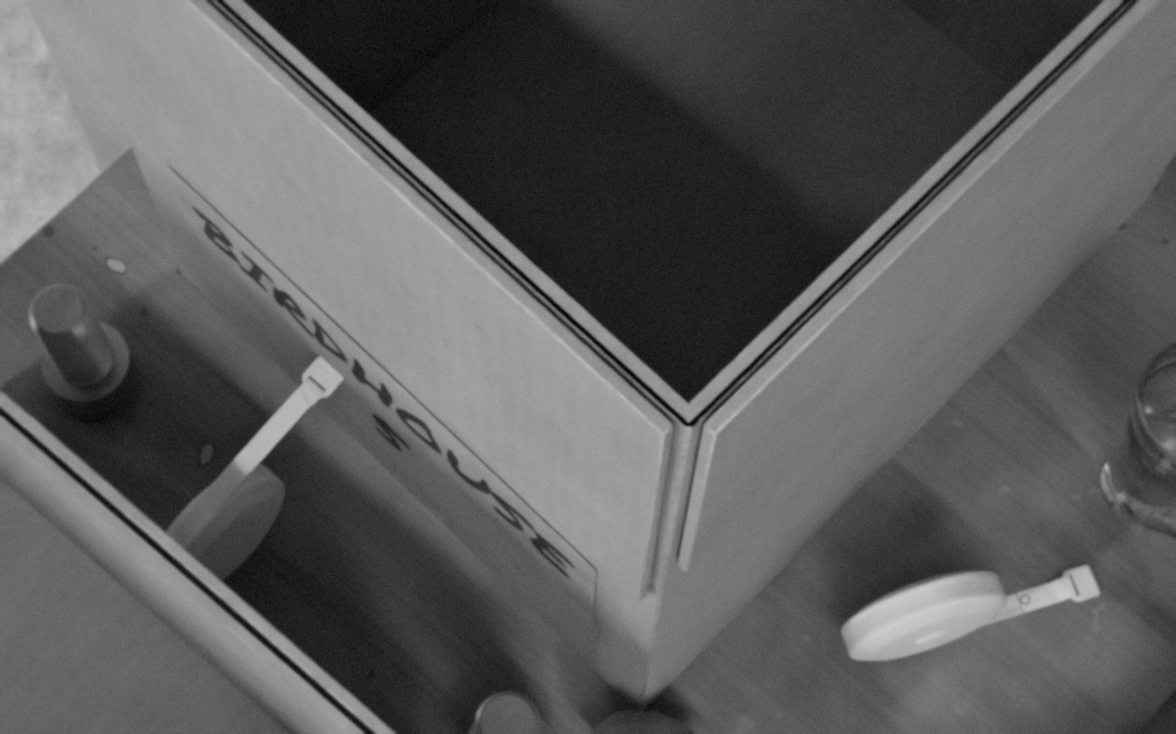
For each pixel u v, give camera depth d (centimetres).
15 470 68.6
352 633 73.5
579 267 78.3
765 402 48.4
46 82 181.0
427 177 48.8
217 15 50.5
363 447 75.9
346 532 74.8
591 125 80.4
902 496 75.5
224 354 77.3
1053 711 72.7
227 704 72.1
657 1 82.5
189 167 62.8
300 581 74.2
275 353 75.8
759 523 63.4
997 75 81.2
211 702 72.1
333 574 74.3
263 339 75.6
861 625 69.6
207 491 69.5
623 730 69.3
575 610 68.2
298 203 56.2
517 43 81.7
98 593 73.5
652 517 52.1
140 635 73.0
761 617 73.8
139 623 73.1
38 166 178.0
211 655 69.9
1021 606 74.0
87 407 75.0
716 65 81.4
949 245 52.3
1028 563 74.6
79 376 73.7
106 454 75.8
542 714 72.5
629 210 79.1
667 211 79.1
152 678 72.4
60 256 78.7
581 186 79.5
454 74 81.2
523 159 79.9
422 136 80.2
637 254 78.5
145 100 61.0
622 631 65.6
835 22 82.2
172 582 61.2
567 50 81.6
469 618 73.7
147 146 67.5
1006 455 76.1
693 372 76.8
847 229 78.9
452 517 72.8
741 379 47.2
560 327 47.6
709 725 72.4
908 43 81.9
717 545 60.3
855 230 78.9
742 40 81.9
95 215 79.3
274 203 58.2
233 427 76.2
